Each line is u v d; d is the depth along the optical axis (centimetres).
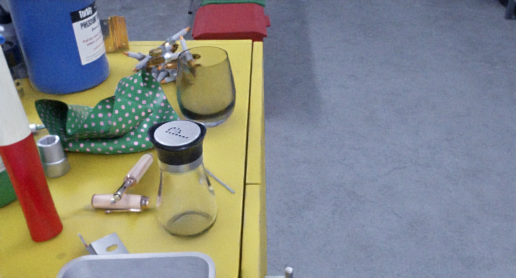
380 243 185.7
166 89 80.6
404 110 267.2
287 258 180.3
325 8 406.4
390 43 343.6
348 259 179.4
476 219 195.7
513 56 322.4
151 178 61.1
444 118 259.6
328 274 173.8
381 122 257.3
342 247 184.4
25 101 78.1
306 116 263.6
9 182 56.5
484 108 267.5
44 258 50.3
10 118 44.6
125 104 61.6
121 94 66.5
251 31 226.4
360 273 173.9
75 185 60.2
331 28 369.0
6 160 46.4
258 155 65.3
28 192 48.7
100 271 46.1
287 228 193.2
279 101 277.7
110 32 91.7
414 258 179.3
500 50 330.7
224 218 54.8
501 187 211.8
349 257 180.2
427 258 179.2
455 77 298.8
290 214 199.9
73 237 52.8
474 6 404.4
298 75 304.6
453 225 193.1
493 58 320.4
